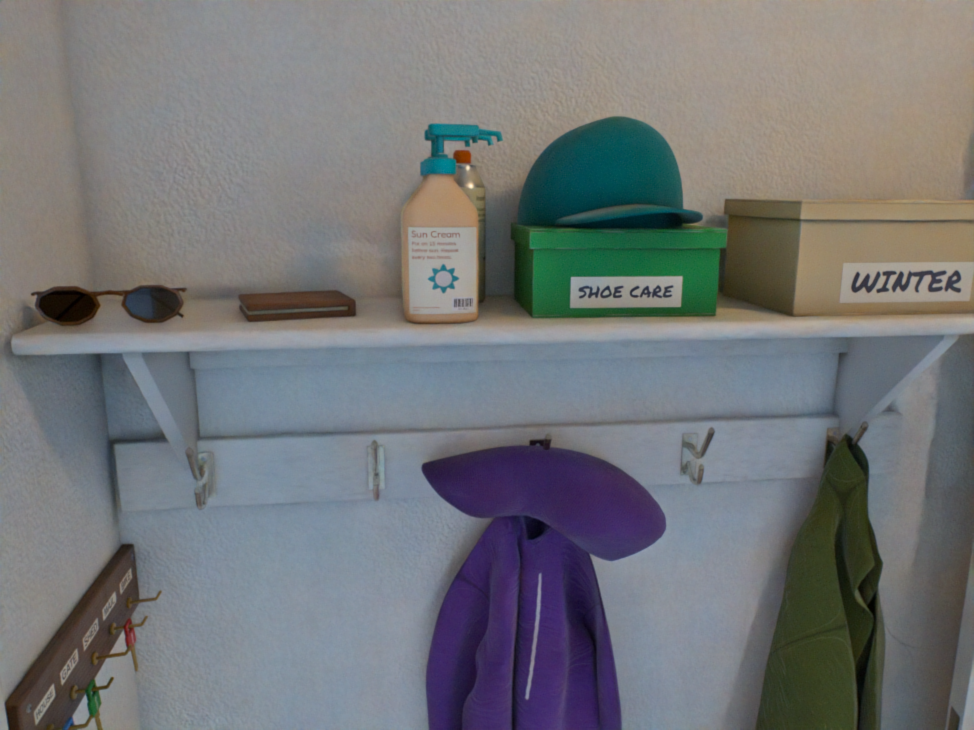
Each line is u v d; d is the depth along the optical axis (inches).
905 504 45.64
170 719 41.88
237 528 40.10
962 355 44.02
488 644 40.28
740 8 38.04
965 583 47.50
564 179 32.19
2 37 28.39
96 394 36.64
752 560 44.96
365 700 43.33
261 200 36.77
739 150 39.58
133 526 39.29
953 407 44.68
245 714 42.45
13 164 28.99
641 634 44.97
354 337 29.36
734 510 44.08
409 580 42.13
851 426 41.86
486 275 39.10
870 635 42.19
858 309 33.41
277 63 35.58
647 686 45.80
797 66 39.07
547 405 41.08
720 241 32.14
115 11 34.18
